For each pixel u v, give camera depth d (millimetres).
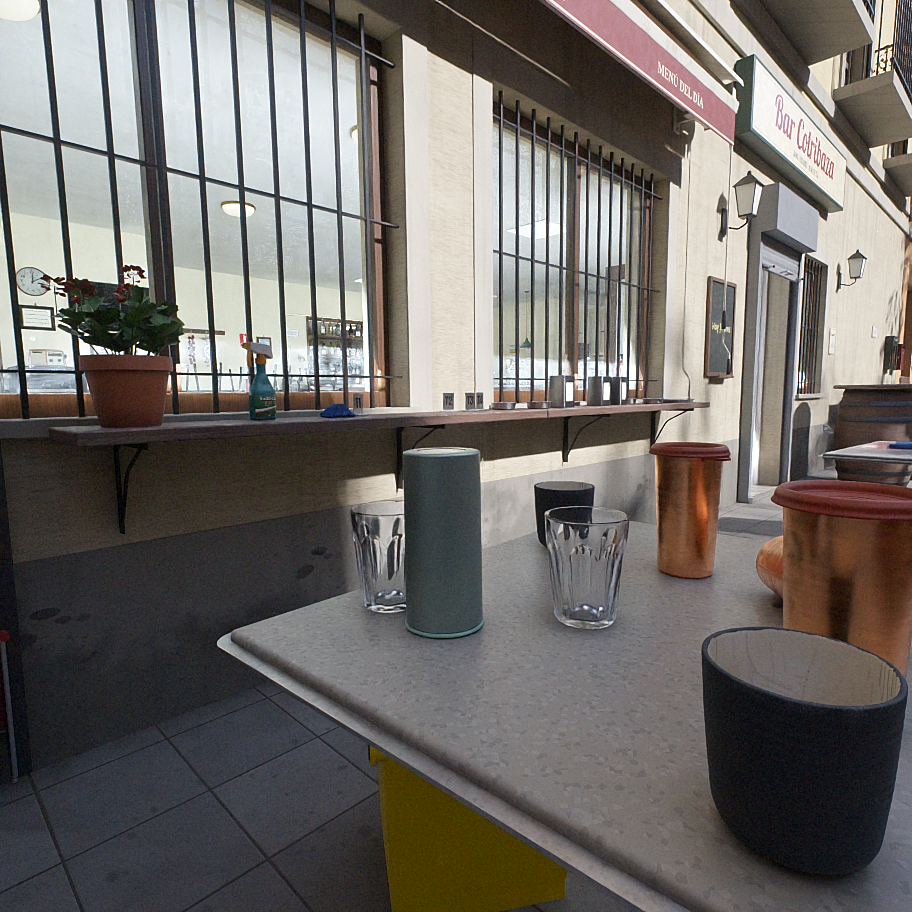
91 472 1536
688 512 686
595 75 3019
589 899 1096
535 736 382
